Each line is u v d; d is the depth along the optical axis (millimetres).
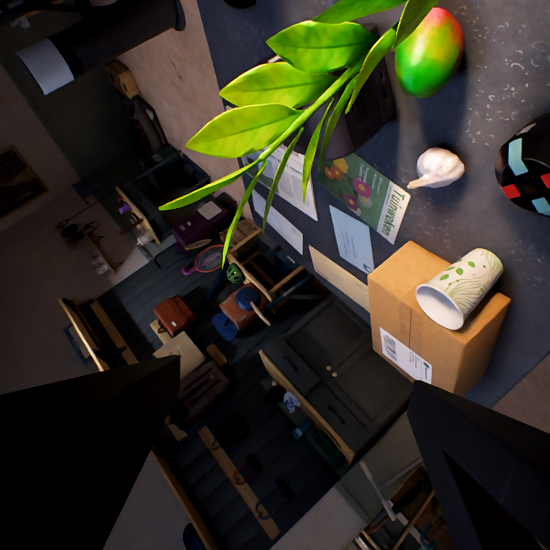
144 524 2922
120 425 74
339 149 529
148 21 2529
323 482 2898
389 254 839
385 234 803
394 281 702
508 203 535
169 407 99
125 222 4551
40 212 4823
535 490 58
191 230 3893
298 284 3365
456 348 630
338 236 966
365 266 949
